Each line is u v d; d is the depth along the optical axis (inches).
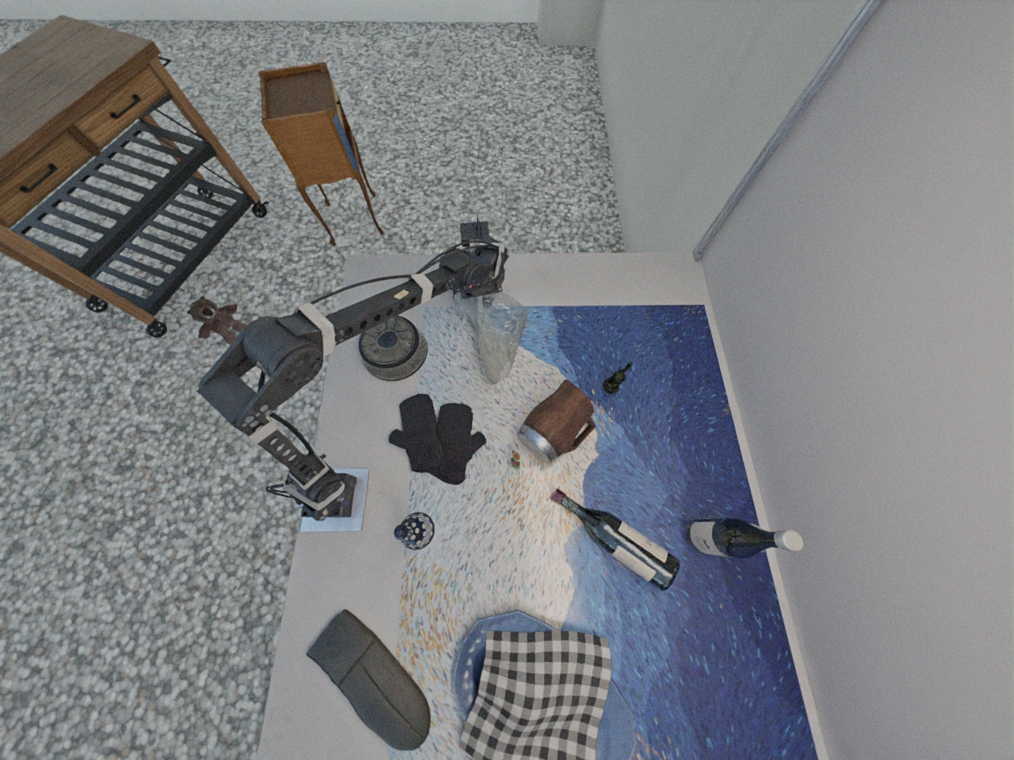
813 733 29.85
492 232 92.73
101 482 69.79
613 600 33.20
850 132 26.96
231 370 19.04
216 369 18.52
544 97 112.45
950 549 21.19
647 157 76.46
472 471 37.38
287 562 64.86
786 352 33.23
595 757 28.37
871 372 25.61
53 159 56.61
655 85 72.54
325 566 34.22
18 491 69.13
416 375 41.38
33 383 77.18
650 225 74.75
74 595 62.86
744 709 30.33
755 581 33.80
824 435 29.40
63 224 93.17
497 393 40.51
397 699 29.42
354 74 116.29
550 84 114.80
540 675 28.48
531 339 43.02
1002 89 18.80
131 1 122.59
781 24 39.54
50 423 74.01
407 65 118.12
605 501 36.35
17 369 78.35
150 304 76.76
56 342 80.77
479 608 32.93
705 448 38.34
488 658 30.00
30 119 54.32
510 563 34.28
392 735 28.72
